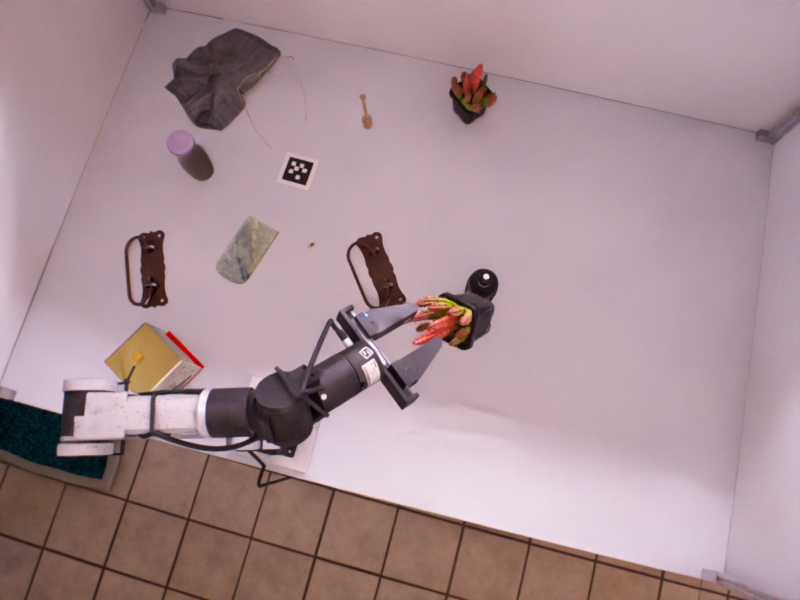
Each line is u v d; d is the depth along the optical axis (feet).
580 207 3.855
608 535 3.391
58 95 3.539
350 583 5.678
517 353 3.638
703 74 3.569
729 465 3.475
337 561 5.724
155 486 5.896
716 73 3.531
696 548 3.370
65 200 3.835
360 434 3.534
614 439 3.515
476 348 3.647
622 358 3.626
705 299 3.708
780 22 3.043
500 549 5.739
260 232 3.810
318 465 3.494
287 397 2.169
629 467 3.478
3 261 3.417
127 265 3.766
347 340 2.481
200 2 4.082
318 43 4.153
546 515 3.420
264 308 3.715
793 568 2.759
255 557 5.738
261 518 5.821
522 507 3.431
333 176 3.917
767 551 2.991
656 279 3.740
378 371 2.405
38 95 3.378
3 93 3.124
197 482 5.904
